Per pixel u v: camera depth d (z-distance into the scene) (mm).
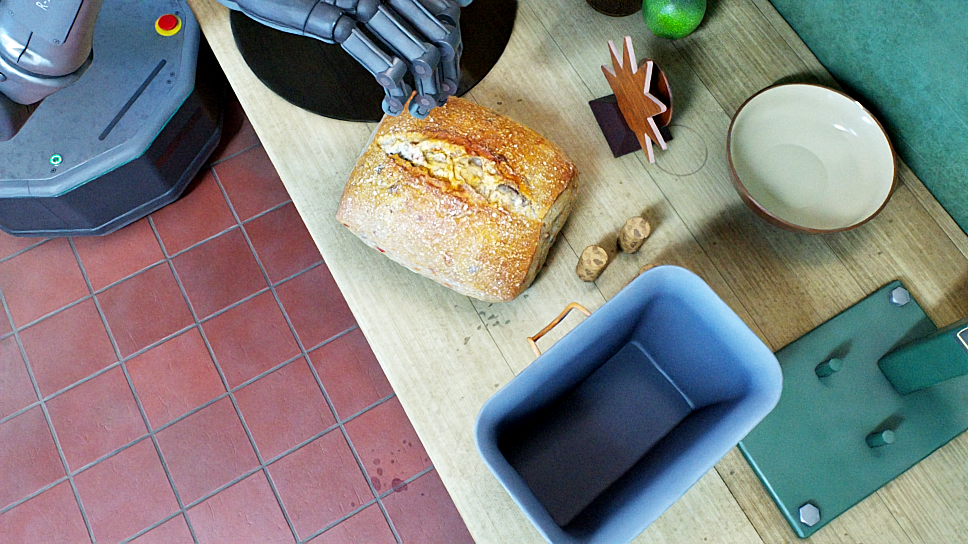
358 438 1433
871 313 722
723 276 742
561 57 824
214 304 1514
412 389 692
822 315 732
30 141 1339
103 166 1334
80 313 1497
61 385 1446
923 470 684
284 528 1373
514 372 701
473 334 712
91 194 1375
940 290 745
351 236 742
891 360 681
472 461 671
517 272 667
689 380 669
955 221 776
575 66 821
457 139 665
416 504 1396
